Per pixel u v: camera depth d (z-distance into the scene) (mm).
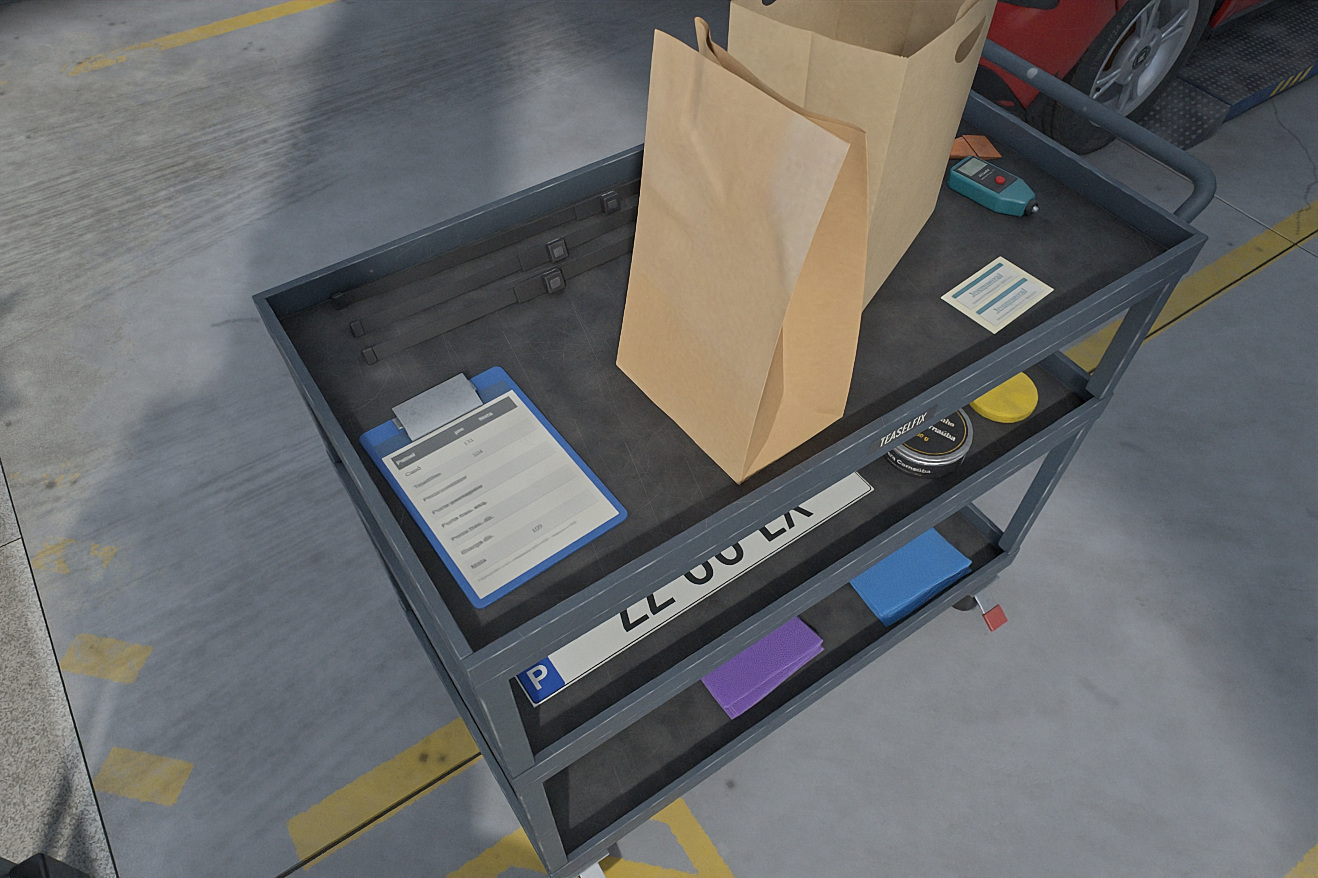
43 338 2177
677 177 762
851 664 1450
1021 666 1667
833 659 1492
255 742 1575
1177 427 2018
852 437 857
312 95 2834
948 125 919
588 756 1392
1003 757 1563
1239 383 2100
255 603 1741
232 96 2829
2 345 2162
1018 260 1066
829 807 1511
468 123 2742
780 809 1509
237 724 1595
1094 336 2193
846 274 757
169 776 1539
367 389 938
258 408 2044
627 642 1059
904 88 763
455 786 1530
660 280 840
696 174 742
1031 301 1022
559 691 1023
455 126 2732
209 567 1790
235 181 2561
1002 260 1065
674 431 905
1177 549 1823
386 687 1638
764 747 1573
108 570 1785
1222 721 1604
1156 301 1103
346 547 1819
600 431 905
